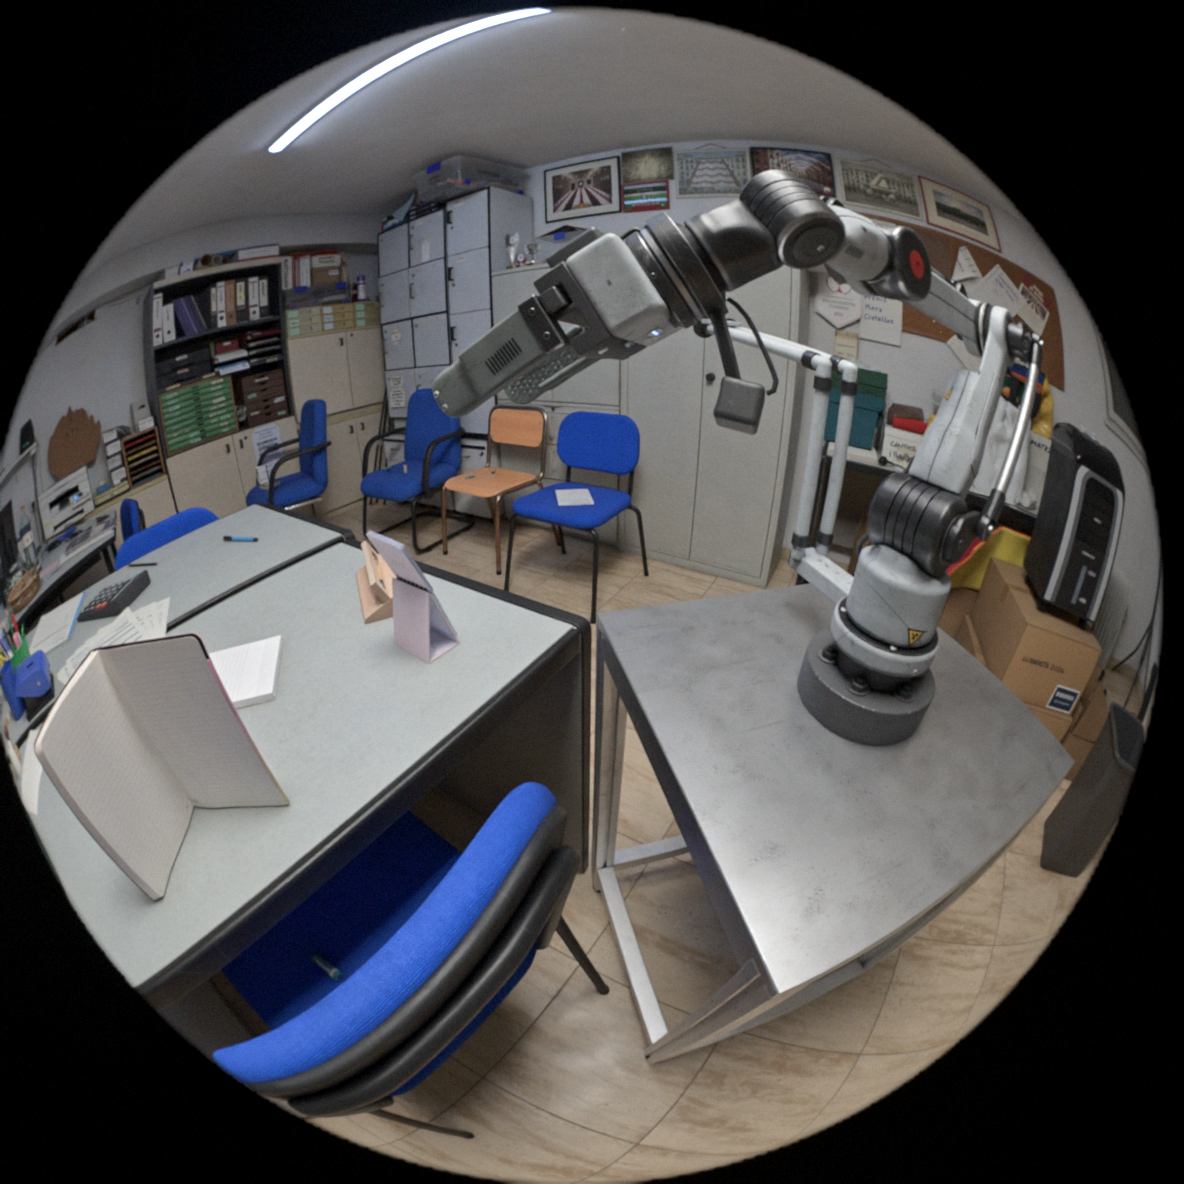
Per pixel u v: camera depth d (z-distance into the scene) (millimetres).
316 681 561
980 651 1319
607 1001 751
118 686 279
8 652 392
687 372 1981
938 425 333
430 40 514
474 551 2668
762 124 1262
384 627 671
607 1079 580
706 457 2122
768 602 650
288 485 2429
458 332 2557
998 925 634
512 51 750
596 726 727
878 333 1708
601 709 675
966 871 257
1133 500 971
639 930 903
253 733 471
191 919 251
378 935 494
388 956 195
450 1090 533
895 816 328
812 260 192
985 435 314
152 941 205
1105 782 508
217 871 307
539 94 1175
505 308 2312
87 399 1571
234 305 2071
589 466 2180
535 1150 390
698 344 1890
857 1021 586
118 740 266
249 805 378
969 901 757
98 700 248
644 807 1216
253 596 759
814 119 1033
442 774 477
